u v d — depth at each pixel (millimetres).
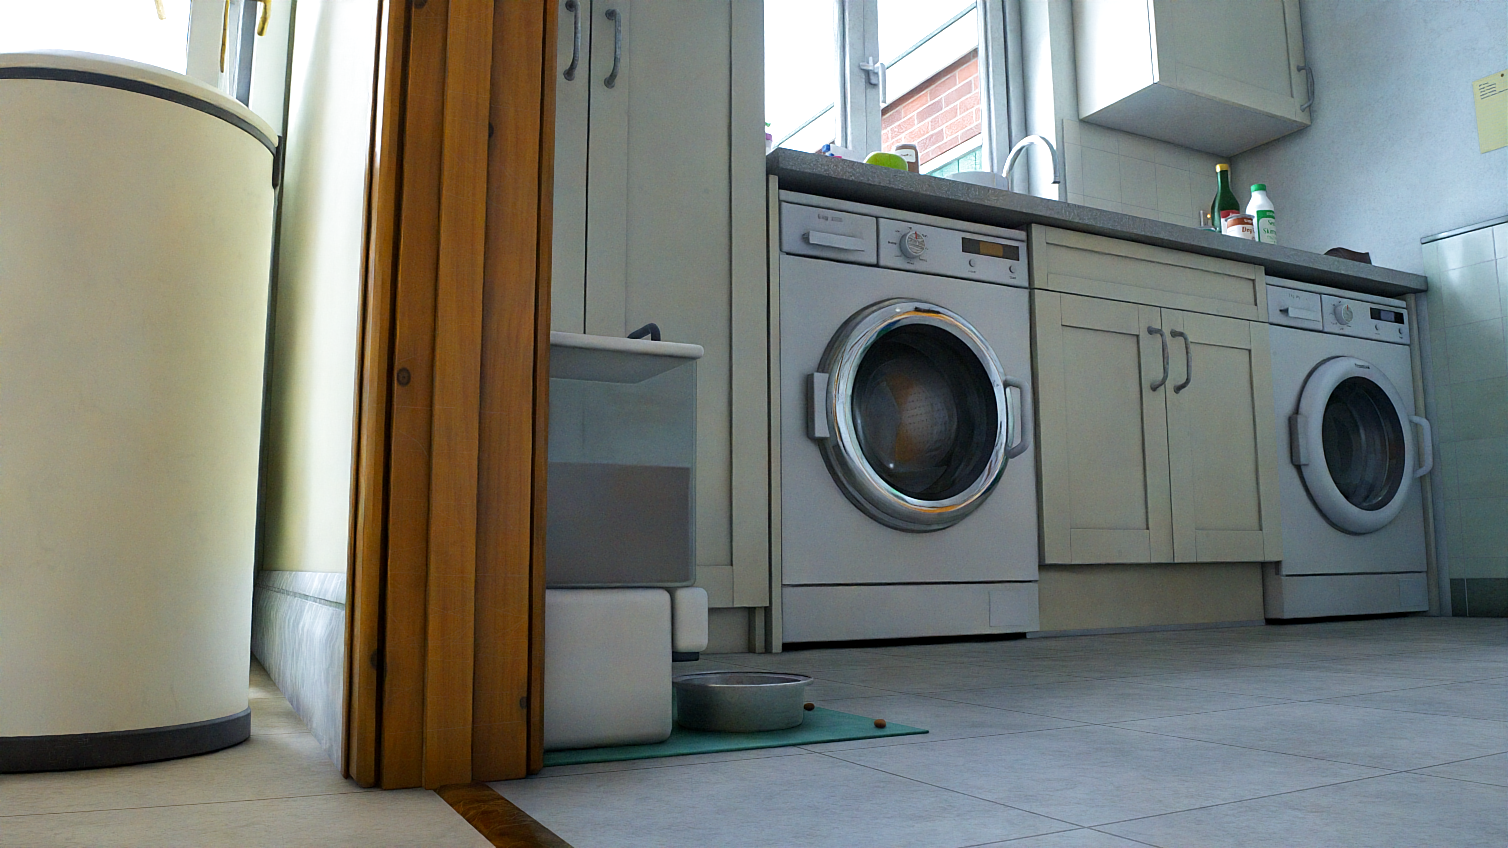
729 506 1939
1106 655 1816
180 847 579
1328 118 3224
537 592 814
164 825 628
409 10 826
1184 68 3031
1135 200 3309
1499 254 2751
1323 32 3249
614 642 911
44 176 828
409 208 796
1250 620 2593
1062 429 2303
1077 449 2327
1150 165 3359
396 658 755
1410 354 2940
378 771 751
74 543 808
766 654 1912
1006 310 2288
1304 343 2725
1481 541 2756
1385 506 2737
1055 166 2811
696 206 1980
